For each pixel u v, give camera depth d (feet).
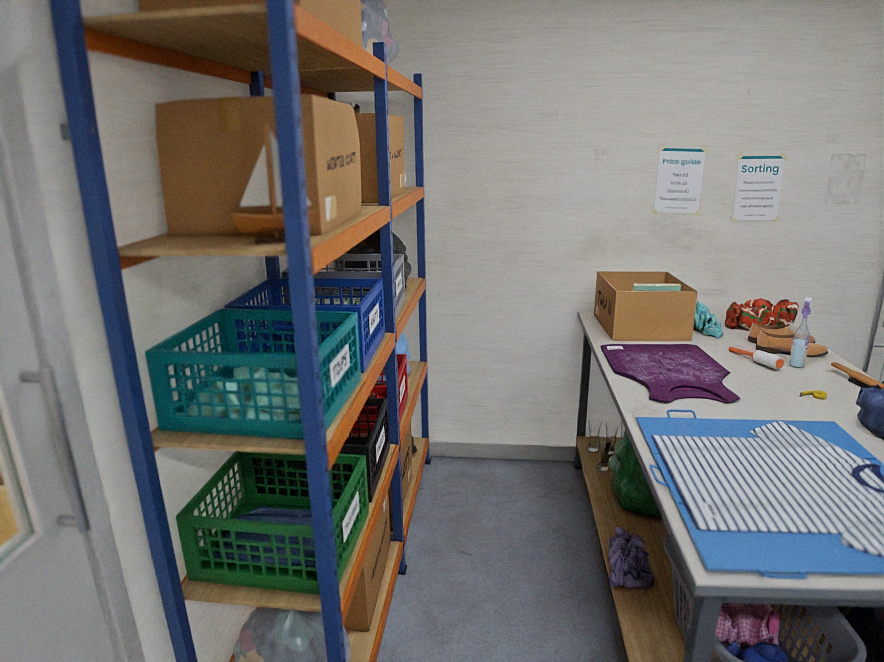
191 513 4.936
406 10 8.605
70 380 3.640
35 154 3.361
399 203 6.958
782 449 5.185
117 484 4.203
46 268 3.416
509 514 9.107
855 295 9.227
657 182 9.004
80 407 3.735
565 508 9.232
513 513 9.130
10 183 3.147
